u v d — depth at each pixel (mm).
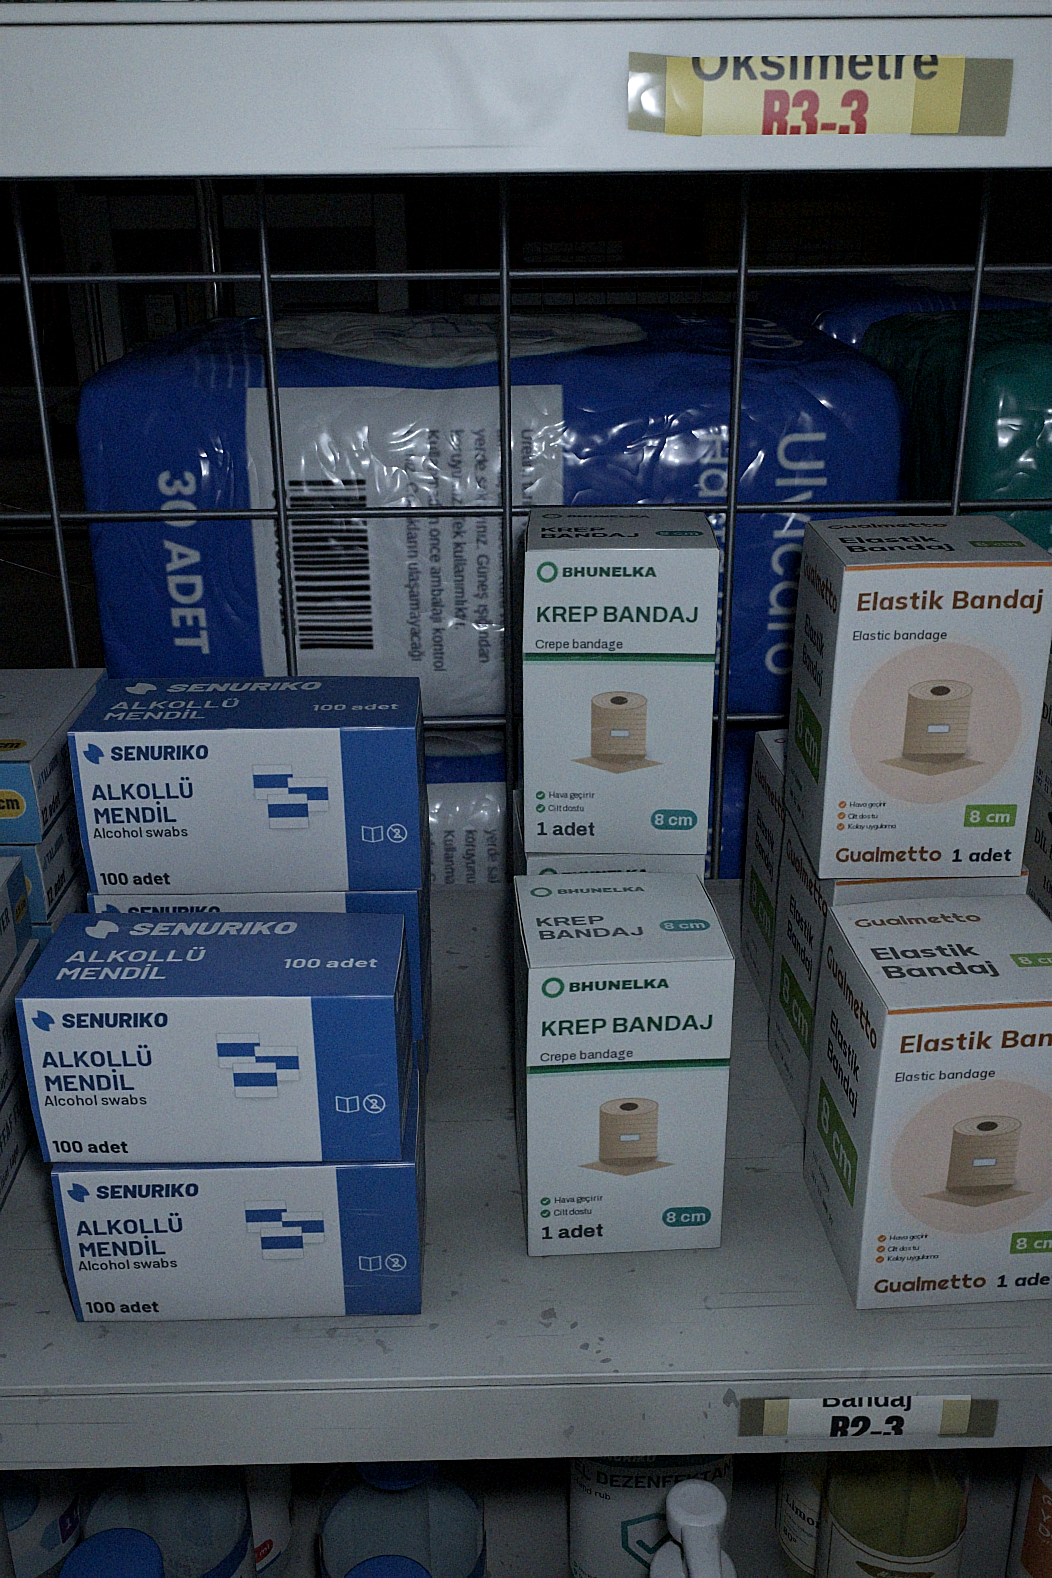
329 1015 411
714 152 305
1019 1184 436
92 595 3077
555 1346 437
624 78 300
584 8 295
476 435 678
